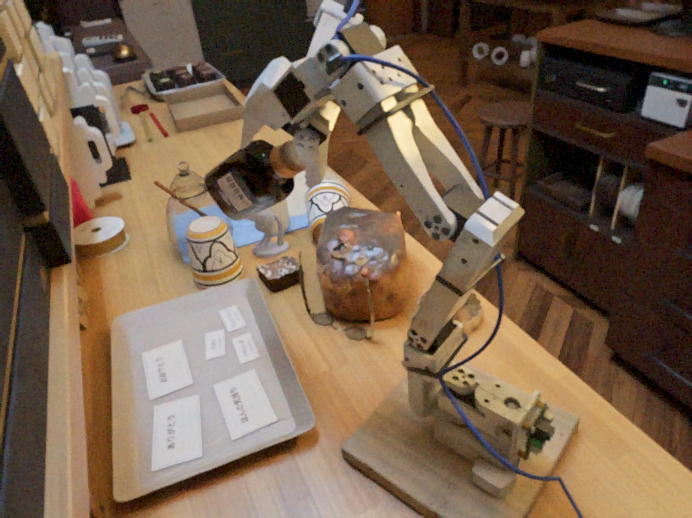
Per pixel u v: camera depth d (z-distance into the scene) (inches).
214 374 24.30
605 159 64.67
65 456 8.36
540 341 69.98
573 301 75.96
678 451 55.10
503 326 25.29
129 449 21.08
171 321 27.84
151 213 38.77
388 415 20.73
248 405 22.50
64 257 13.08
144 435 21.79
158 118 57.59
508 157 118.14
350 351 24.86
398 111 13.93
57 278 12.71
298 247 32.95
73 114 40.13
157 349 26.03
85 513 8.11
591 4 125.50
